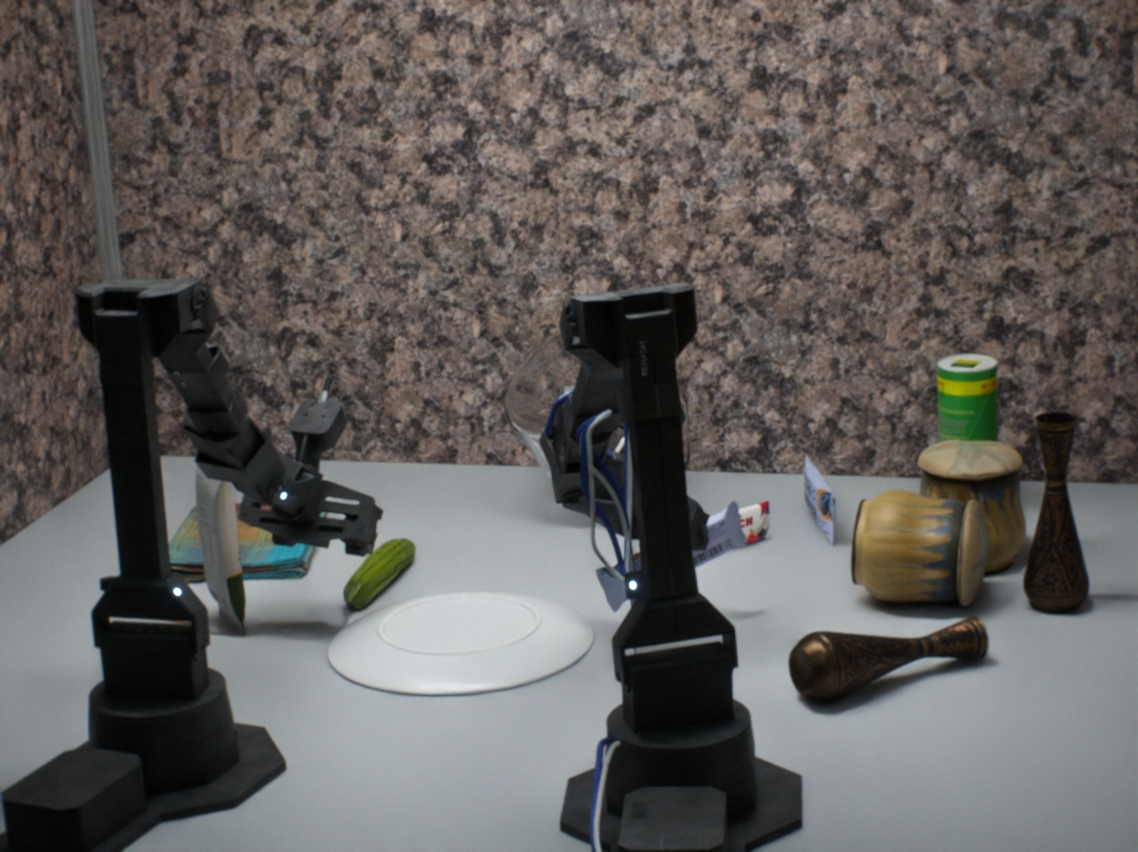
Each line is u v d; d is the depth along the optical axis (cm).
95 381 313.9
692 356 299.3
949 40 280.4
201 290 219.4
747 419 299.8
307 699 241.2
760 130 289.1
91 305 214.8
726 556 273.7
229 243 311.0
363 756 227.5
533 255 300.9
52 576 279.6
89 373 312.3
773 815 209.0
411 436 312.2
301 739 232.0
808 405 297.3
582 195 297.1
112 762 215.9
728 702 210.2
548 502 295.1
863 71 283.9
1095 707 229.0
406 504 297.4
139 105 308.7
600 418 206.7
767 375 297.6
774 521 284.0
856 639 233.3
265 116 304.8
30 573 281.0
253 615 264.2
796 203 290.5
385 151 302.0
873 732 226.4
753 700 235.0
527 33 293.0
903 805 211.6
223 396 231.2
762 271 294.0
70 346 307.1
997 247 285.8
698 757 205.6
